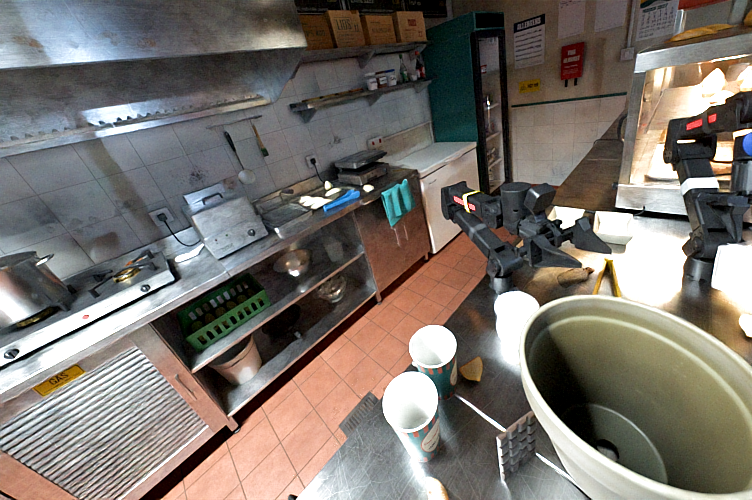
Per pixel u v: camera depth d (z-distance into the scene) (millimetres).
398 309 2044
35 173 1222
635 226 902
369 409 1439
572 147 2858
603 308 433
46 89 1185
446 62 2676
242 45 1125
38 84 1168
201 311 1678
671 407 389
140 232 1502
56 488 994
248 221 1431
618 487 263
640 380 423
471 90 2628
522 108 3025
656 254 771
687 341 366
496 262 701
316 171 2196
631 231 835
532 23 2626
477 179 2867
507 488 411
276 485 1228
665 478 380
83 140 1281
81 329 1074
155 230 1546
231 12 1082
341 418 1428
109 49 871
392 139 2732
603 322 437
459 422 501
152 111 1433
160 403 1187
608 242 855
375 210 1897
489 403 519
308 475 1236
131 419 1123
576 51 2465
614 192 1127
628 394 440
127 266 1362
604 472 265
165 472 1234
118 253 1453
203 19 1024
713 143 683
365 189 1892
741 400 310
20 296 988
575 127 2760
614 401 457
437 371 486
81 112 1264
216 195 1580
